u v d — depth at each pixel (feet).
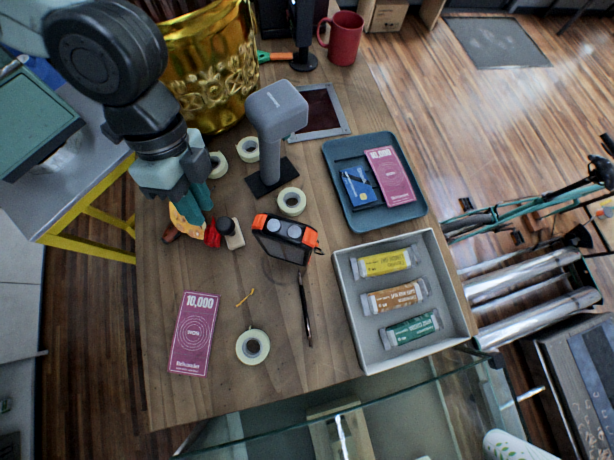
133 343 3.880
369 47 6.534
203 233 1.395
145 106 0.667
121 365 3.758
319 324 1.310
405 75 6.272
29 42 0.489
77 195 1.835
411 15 7.237
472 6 7.619
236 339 1.257
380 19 6.413
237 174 1.551
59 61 0.515
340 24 1.788
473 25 7.349
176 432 3.528
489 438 1.012
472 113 6.035
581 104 6.616
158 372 1.175
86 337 3.839
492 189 5.336
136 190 1.472
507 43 7.209
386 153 1.630
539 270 4.180
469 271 4.689
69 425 3.415
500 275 4.113
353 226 1.472
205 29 0.910
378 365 1.210
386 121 1.771
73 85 0.564
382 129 1.744
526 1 7.512
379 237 1.486
